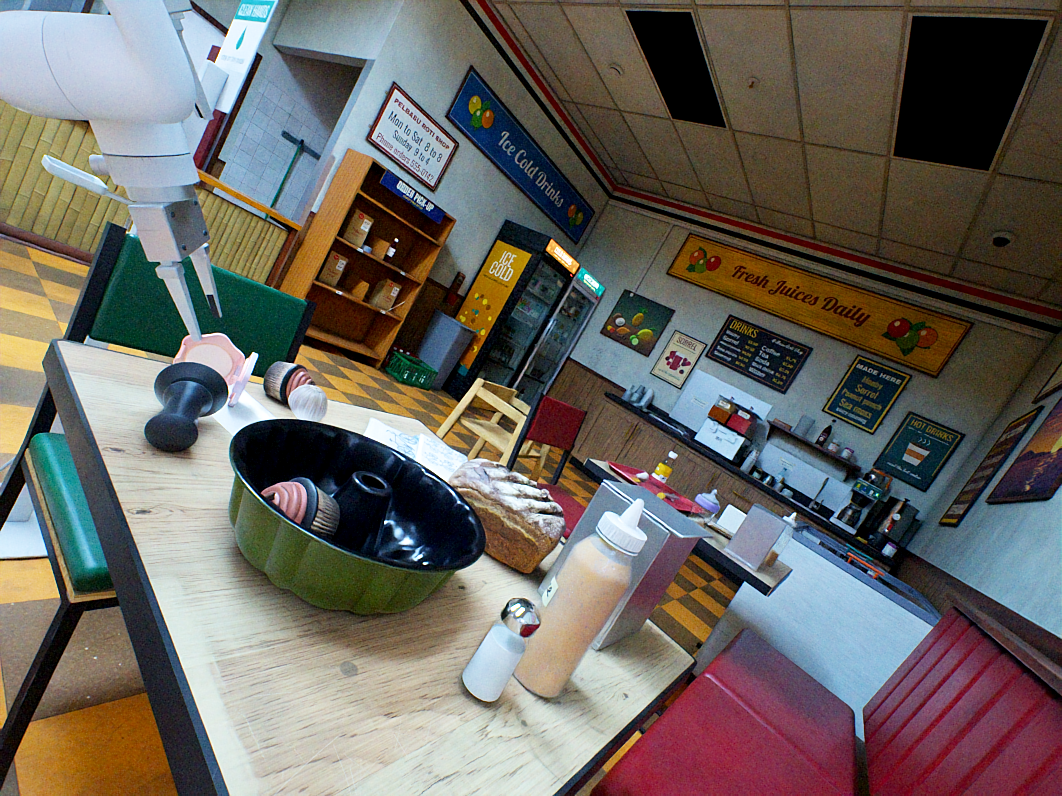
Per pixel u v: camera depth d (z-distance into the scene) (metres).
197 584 0.360
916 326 4.531
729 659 1.523
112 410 0.505
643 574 0.555
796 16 2.837
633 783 0.826
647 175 5.891
